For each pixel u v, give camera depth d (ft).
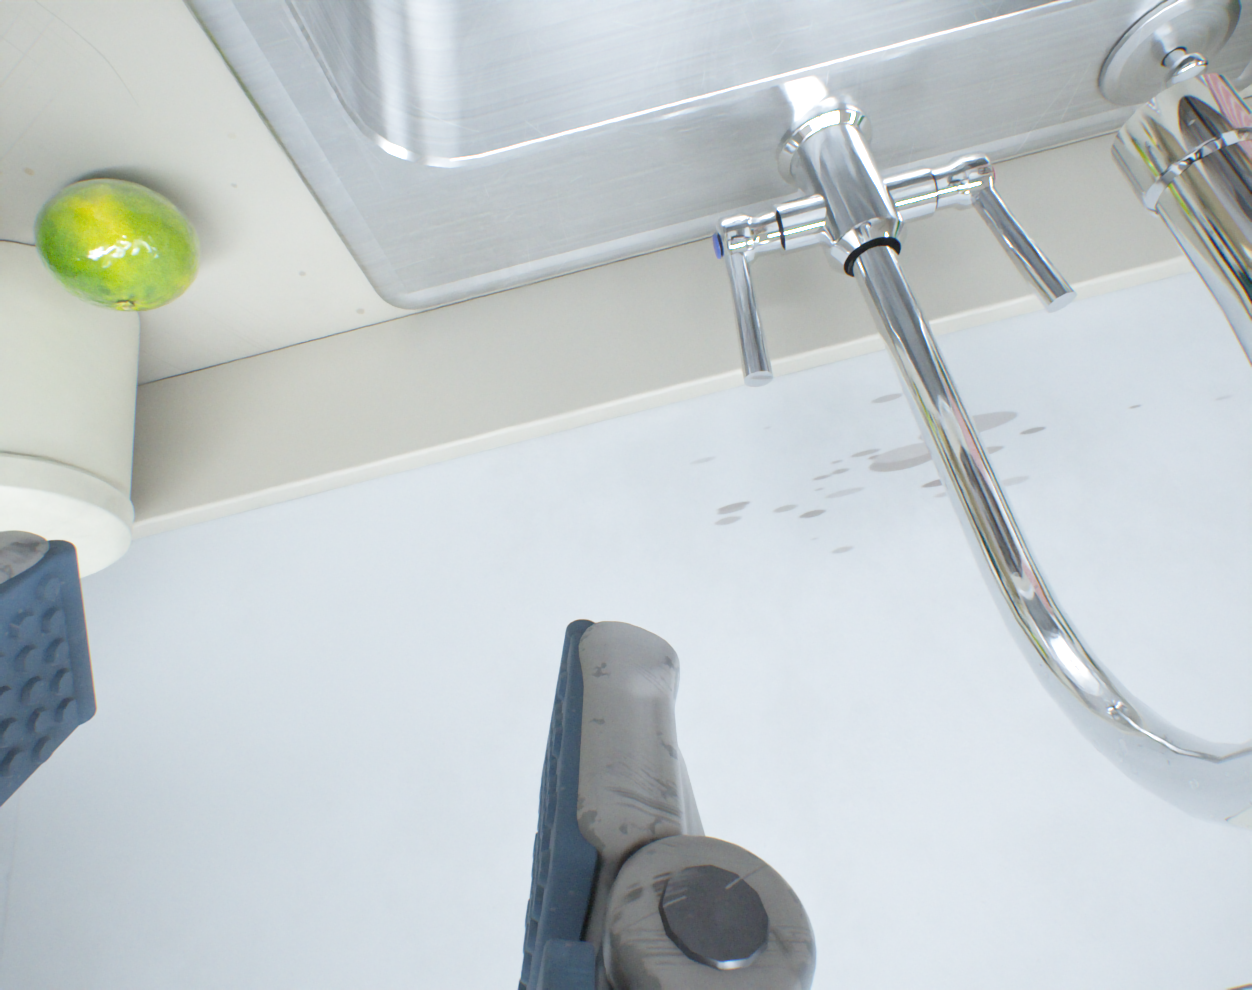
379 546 1.508
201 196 1.294
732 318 1.540
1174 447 1.386
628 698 0.265
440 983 1.202
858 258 1.327
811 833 1.218
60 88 1.093
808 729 1.278
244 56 1.094
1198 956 1.095
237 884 1.296
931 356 1.220
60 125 1.140
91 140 1.169
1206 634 1.259
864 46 1.322
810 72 1.324
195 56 1.093
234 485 1.535
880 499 1.417
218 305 1.516
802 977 0.186
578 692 0.267
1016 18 1.314
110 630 1.510
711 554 1.417
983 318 1.504
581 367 1.540
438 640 1.418
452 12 1.456
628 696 0.266
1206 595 1.282
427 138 1.336
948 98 1.429
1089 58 1.415
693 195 1.510
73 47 1.050
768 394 1.531
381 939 1.236
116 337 1.372
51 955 1.290
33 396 1.198
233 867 1.308
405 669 1.405
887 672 1.298
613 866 0.211
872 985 1.130
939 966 1.129
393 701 1.385
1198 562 1.304
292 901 1.275
